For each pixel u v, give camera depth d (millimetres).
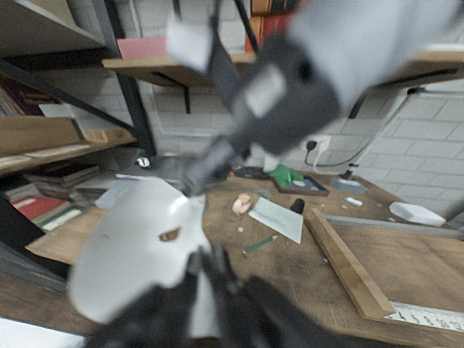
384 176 625
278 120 63
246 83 67
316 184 494
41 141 447
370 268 220
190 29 76
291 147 77
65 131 508
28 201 687
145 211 167
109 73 607
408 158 563
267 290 63
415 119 487
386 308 149
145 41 316
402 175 606
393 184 637
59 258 241
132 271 117
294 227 314
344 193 464
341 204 404
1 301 723
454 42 370
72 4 494
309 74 62
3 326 159
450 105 446
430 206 661
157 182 190
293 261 241
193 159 68
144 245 138
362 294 174
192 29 76
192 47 80
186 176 84
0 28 375
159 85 562
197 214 160
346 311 177
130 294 104
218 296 70
